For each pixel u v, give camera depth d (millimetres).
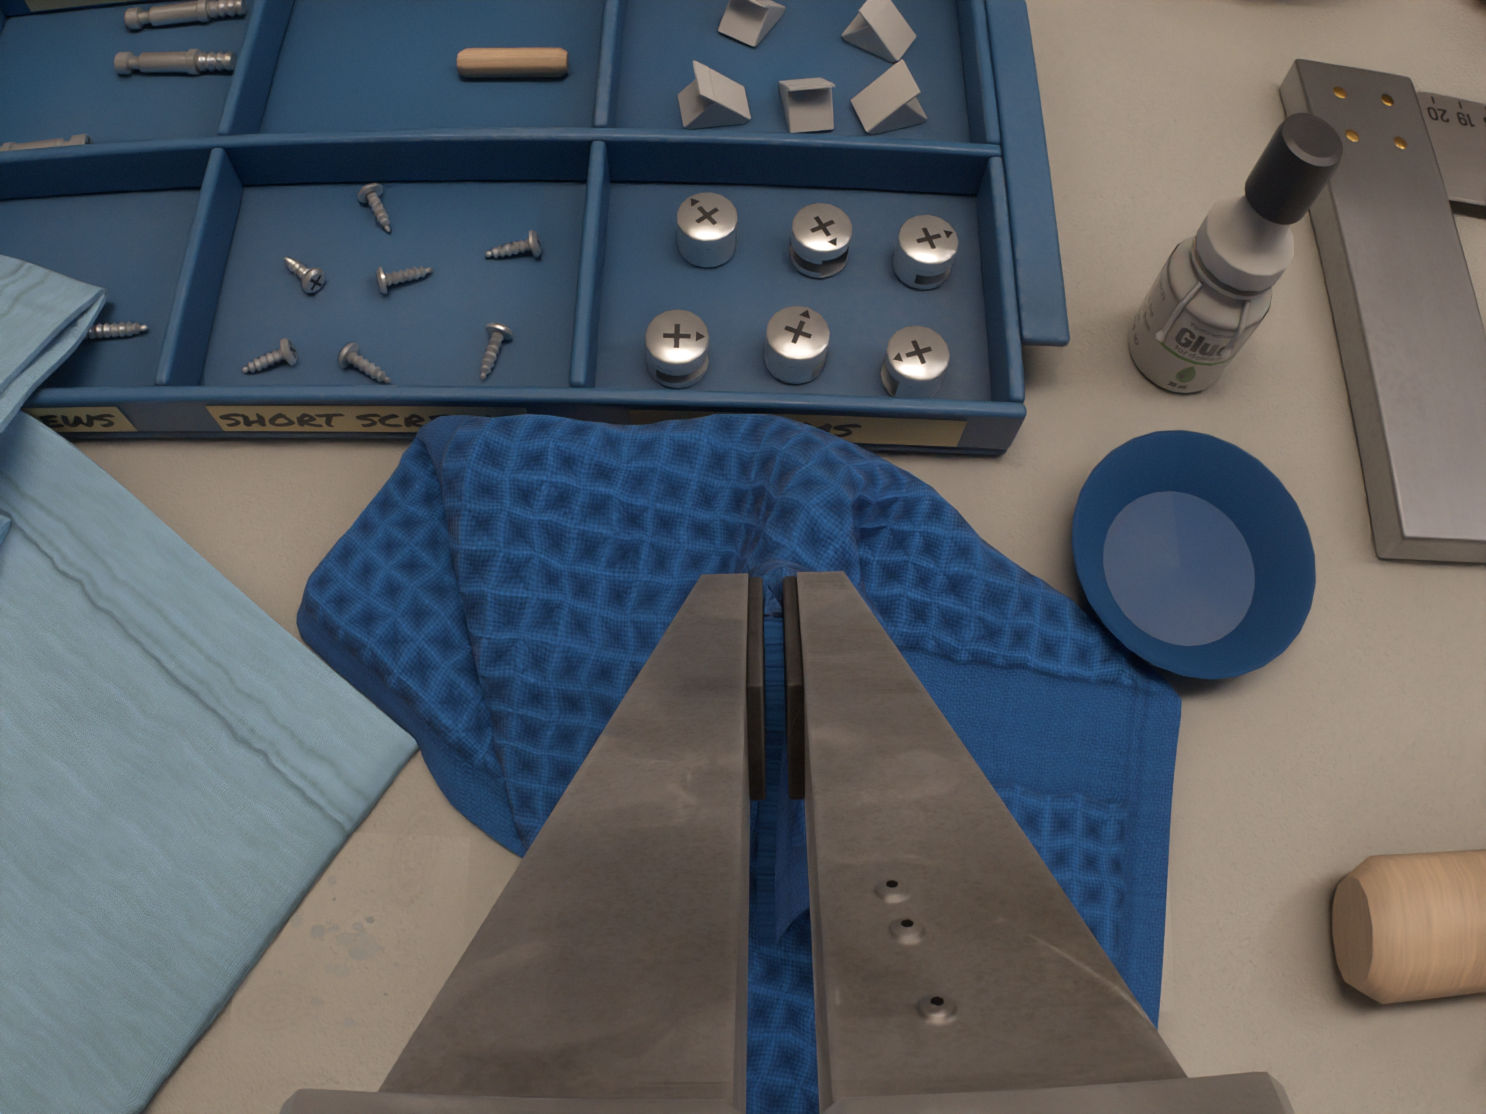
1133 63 330
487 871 255
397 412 271
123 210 302
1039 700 262
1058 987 89
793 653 149
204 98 314
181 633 264
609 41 299
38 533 268
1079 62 329
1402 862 237
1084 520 270
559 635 247
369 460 284
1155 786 260
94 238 299
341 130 289
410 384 286
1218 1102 72
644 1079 82
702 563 259
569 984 92
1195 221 312
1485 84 336
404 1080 82
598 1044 85
